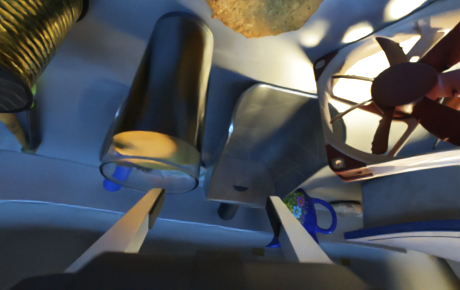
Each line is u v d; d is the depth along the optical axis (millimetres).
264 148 401
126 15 205
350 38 213
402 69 179
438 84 165
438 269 856
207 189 361
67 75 274
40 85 292
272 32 203
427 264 846
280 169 408
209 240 567
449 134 153
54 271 432
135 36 223
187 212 552
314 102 288
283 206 154
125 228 115
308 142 330
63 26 172
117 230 112
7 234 433
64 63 258
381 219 446
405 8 189
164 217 526
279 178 416
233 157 438
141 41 228
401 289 749
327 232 504
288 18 188
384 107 179
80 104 321
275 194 424
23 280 58
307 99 286
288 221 136
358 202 631
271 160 422
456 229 338
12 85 140
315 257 108
